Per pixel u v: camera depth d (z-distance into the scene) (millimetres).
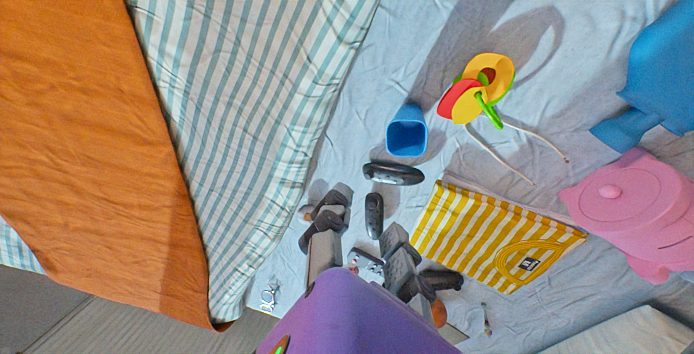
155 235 746
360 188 618
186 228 703
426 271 718
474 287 707
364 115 519
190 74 476
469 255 601
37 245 870
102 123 570
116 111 547
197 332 1622
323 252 102
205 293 825
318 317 59
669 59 356
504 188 539
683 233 386
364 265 735
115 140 589
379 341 61
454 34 423
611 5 379
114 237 784
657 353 558
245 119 483
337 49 364
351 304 64
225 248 725
